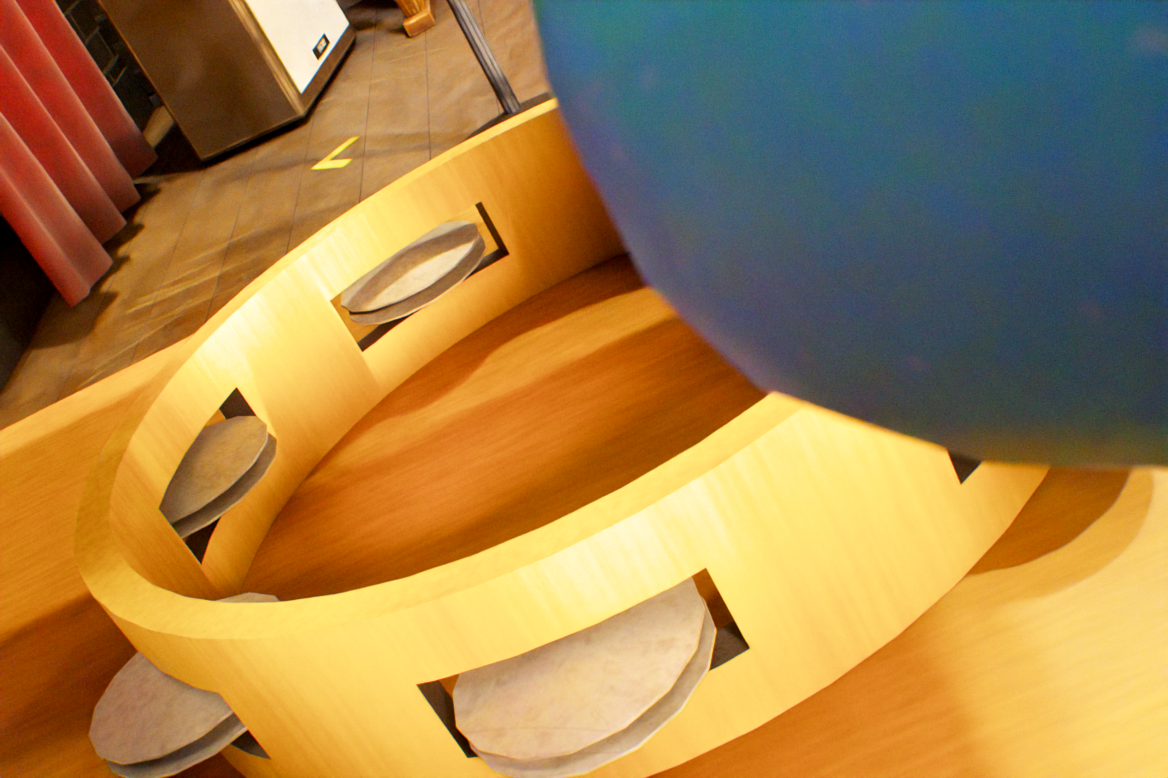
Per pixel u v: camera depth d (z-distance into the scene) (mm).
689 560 212
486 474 332
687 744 227
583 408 337
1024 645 216
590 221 393
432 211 385
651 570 211
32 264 2480
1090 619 215
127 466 314
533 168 385
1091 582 221
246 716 246
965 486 231
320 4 2911
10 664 362
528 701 214
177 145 3059
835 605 223
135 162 2692
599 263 399
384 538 329
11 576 407
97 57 3296
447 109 2352
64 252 2192
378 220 380
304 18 2814
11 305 2339
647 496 209
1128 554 222
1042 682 209
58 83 2467
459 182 384
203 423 346
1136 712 198
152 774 254
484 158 382
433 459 350
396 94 2579
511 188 387
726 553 213
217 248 2297
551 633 215
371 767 238
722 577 215
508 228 392
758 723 227
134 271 2407
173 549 317
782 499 213
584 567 209
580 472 314
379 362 389
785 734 224
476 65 2494
